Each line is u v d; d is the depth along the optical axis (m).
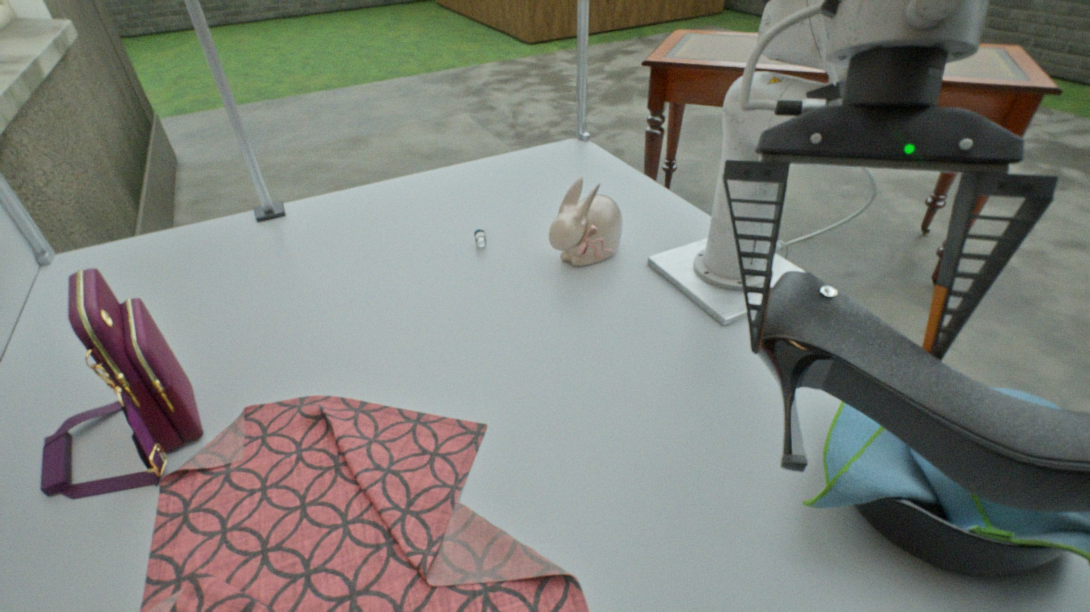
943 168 0.326
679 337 0.830
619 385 0.757
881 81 0.312
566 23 5.420
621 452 0.669
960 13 0.286
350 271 1.009
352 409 0.740
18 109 1.318
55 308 0.955
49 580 0.572
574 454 0.669
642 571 0.554
